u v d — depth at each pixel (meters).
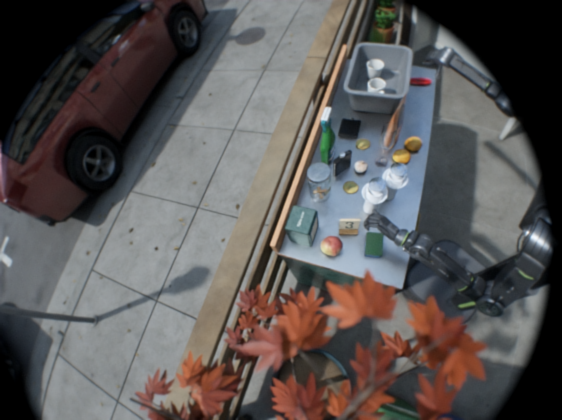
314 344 0.298
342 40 1.513
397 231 0.831
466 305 1.221
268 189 1.062
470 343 0.233
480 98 1.957
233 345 0.550
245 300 0.565
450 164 1.851
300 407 0.390
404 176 0.874
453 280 0.767
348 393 0.409
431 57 0.892
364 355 0.338
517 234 1.569
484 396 1.334
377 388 0.317
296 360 1.381
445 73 2.127
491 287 0.712
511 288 0.609
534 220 0.507
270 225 1.200
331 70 1.446
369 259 0.962
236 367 1.285
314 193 1.079
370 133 1.134
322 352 1.322
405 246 0.812
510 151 1.749
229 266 0.995
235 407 1.462
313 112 1.352
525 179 1.653
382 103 1.081
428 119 1.084
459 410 1.355
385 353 0.336
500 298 0.656
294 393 0.411
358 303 0.277
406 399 1.462
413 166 1.033
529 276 0.532
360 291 0.286
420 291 1.421
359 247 0.986
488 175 1.747
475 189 1.744
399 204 0.999
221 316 0.940
